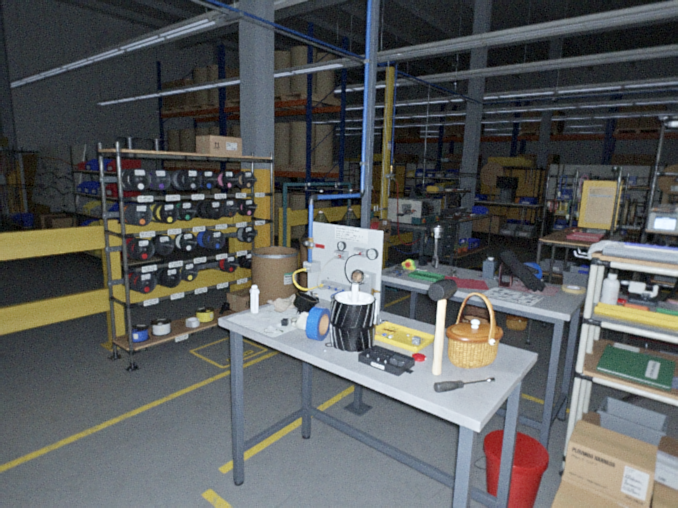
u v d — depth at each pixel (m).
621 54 6.323
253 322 1.856
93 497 1.951
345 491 2.034
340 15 12.636
